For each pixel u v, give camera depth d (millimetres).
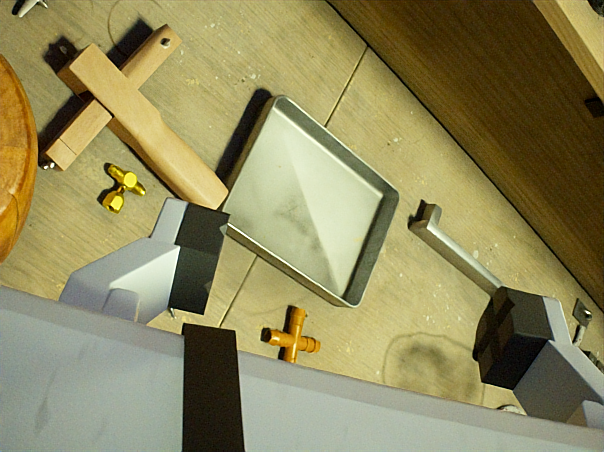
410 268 876
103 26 644
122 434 97
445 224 920
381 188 836
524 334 152
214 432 96
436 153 917
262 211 740
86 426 96
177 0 694
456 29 764
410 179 884
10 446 90
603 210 924
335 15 823
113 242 641
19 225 507
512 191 986
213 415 99
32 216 595
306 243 773
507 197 1005
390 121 868
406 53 837
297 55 784
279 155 757
